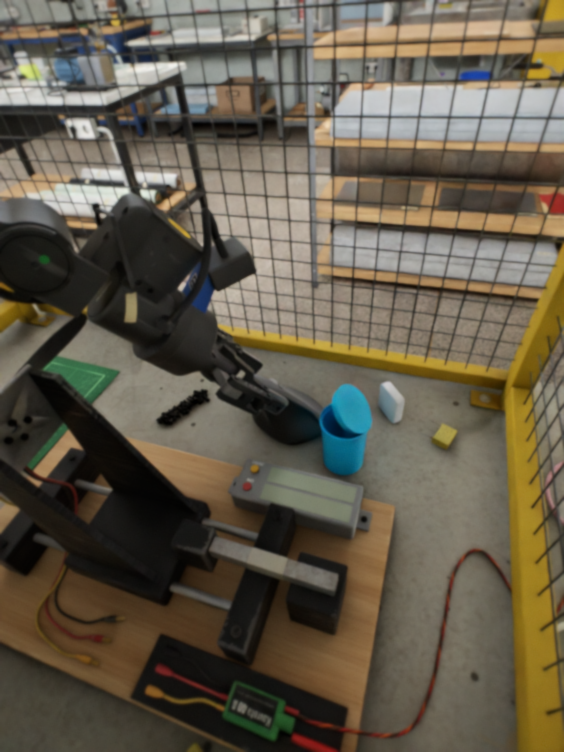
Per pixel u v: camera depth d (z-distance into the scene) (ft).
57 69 6.601
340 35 5.280
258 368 1.728
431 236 6.497
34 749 1.050
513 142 5.057
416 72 12.802
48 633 1.169
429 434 1.639
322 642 1.108
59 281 0.999
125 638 1.147
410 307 6.772
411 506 1.435
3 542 1.219
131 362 2.066
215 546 1.091
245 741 0.968
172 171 12.053
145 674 1.074
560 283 1.265
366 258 6.787
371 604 1.164
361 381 1.866
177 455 1.566
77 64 6.487
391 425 1.683
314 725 0.980
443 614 1.198
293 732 0.964
